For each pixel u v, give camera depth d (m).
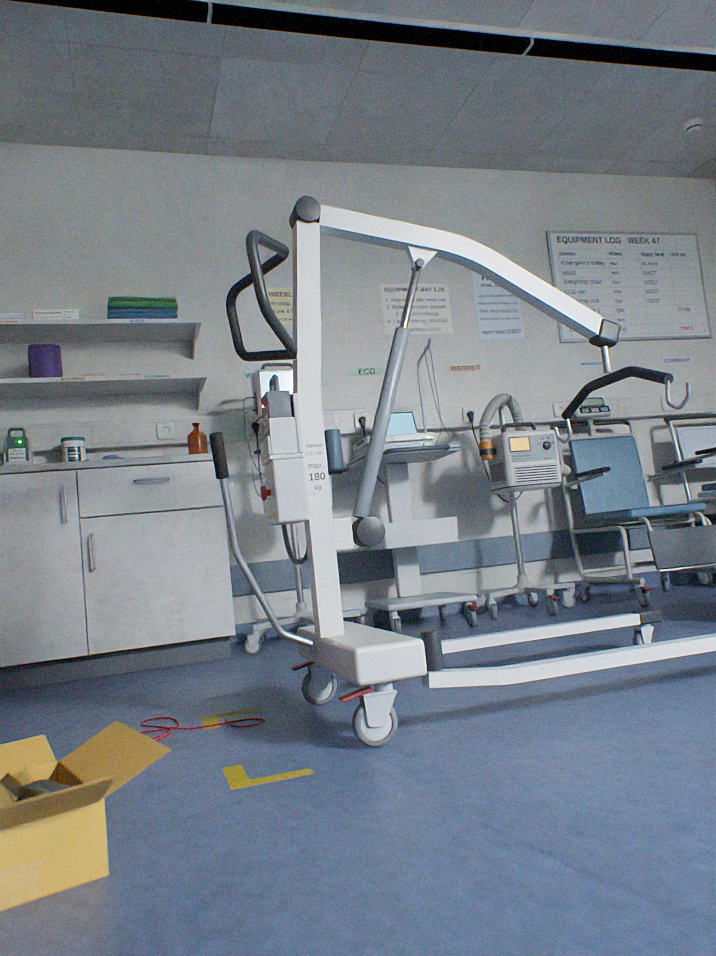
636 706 1.704
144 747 1.196
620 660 1.732
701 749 1.353
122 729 1.326
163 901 0.966
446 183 4.414
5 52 3.116
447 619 3.899
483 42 3.264
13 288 3.670
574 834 1.038
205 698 2.360
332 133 3.939
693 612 3.207
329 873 0.993
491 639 2.231
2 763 1.322
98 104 3.507
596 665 1.713
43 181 3.770
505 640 2.243
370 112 3.787
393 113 3.817
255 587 1.737
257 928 0.869
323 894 0.935
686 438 4.408
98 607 3.080
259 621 3.596
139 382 3.547
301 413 1.861
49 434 3.577
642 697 1.783
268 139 3.932
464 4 3.106
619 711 1.674
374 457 1.911
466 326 4.340
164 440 3.723
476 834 1.070
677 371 4.717
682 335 4.740
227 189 4.034
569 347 4.518
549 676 1.677
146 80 3.371
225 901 0.946
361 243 4.216
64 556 3.067
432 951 0.783
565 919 0.820
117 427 3.667
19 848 1.013
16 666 3.034
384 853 1.038
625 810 1.105
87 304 3.758
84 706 2.456
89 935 0.899
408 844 1.060
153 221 3.901
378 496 4.067
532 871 0.939
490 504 4.249
